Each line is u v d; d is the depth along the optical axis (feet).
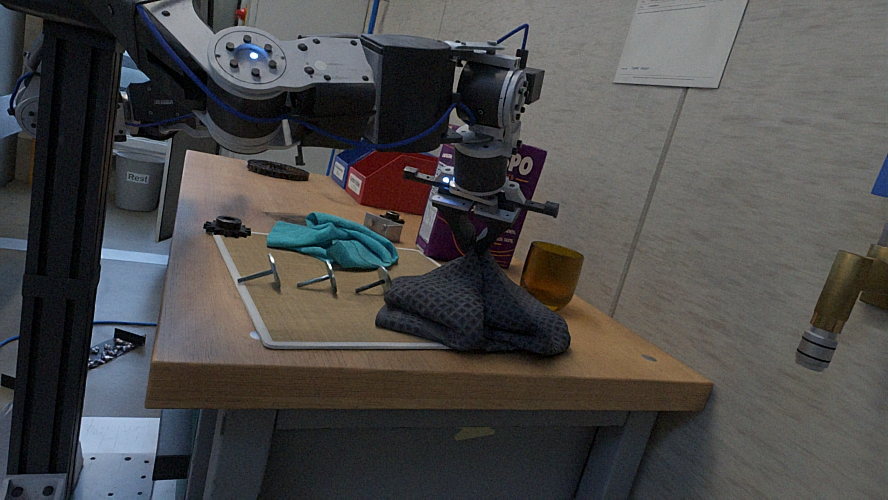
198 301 1.760
